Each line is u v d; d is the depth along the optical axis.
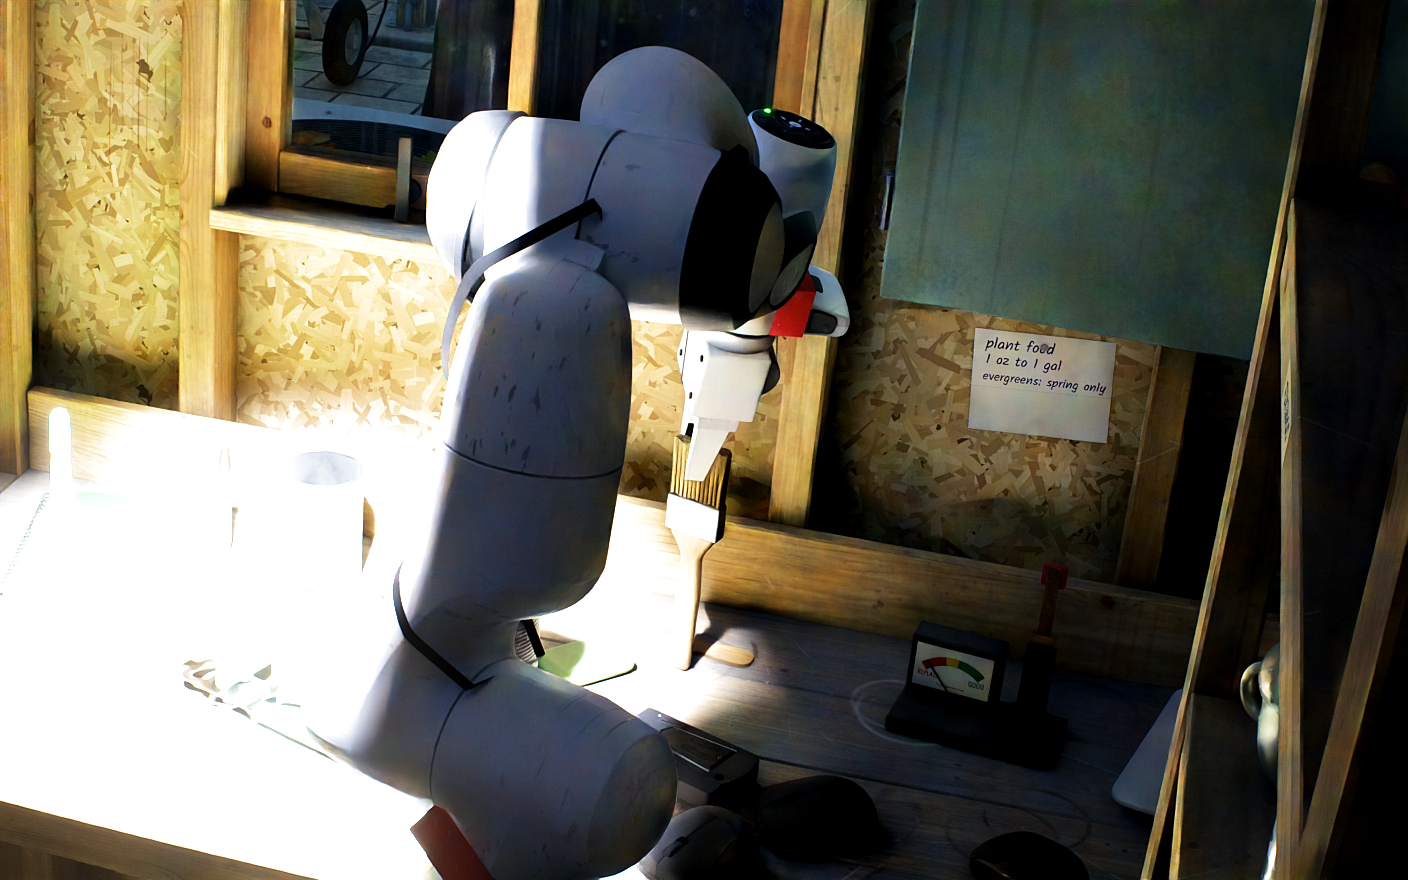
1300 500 0.955
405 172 2.178
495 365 1.324
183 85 2.162
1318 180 1.314
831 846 1.883
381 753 1.412
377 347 2.300
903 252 1.831
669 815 1.394
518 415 1.323
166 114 2.249
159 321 2.344
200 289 2.245
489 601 1.356
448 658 1.398
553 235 1.372
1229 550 1.417
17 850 2.540
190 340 2.270
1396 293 1.192
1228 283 1.782
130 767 1.885
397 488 2.260
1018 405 2.174
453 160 1.395
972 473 2.213
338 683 1.428
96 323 2.361
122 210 2.303
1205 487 2.166
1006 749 2.017
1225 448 2.146
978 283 1.828
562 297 1.322
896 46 2.065
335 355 2.314
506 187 1.381
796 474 2.182
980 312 1.837
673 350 2.231
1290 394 1.117
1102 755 2.042
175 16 2.206
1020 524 2.223
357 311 2.289
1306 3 1.682
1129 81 1.737
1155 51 1.723
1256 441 1.385
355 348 2.306
